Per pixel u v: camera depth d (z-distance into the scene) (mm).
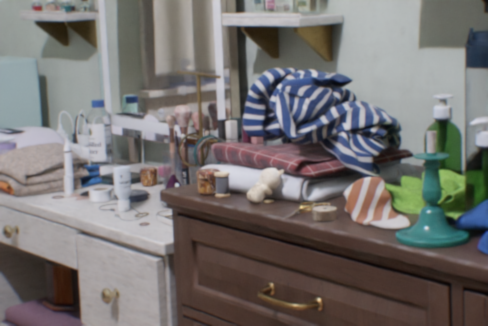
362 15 2183
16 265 2773
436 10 2031
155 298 2047
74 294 2584
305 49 2331
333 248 1610
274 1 2247
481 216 1499
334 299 1636
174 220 1951
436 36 2039
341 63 2249
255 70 2476
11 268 2765
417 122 2106
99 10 2847
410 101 2113
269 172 1792
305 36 2209
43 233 2373
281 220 1682
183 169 2395
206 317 1914
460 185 1730
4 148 2757
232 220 1800
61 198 2448
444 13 2017
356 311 1601
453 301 1449
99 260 2195
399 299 1532
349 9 2209
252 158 1869
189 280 1937
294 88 1866
